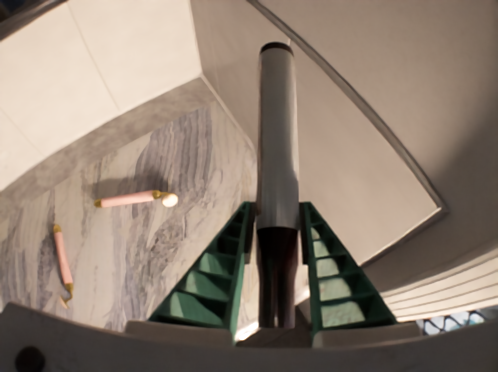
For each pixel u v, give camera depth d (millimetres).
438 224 229
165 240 509
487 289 174
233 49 429
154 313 77
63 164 576
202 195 542
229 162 568
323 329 71
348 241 398
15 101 429
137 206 535
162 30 513
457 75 147
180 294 85
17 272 476
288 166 125
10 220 522
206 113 615
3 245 498
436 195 212
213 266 103
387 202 274
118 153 581
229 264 100
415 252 278
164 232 515
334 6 214
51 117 517
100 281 478
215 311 84
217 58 515
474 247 193
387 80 210
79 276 480
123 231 516
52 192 548
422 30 153
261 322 104
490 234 171
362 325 71
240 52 412
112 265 490
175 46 562
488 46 114
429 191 216
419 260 276
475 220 183
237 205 534
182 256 498
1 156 493
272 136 130
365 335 65
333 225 420
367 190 298
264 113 137
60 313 450
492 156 147
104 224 521
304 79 303
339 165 327
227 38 427
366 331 66
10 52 351
